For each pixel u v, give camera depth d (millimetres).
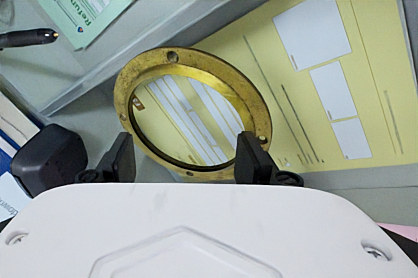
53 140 251
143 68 169
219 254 51
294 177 101
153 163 431
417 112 212
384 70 202
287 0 198
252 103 150
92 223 62
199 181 428
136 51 180
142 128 398
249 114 156
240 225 58
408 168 253
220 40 244
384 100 217
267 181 107
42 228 62
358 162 270
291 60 228
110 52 322
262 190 70
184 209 64
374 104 223
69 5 292
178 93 314
